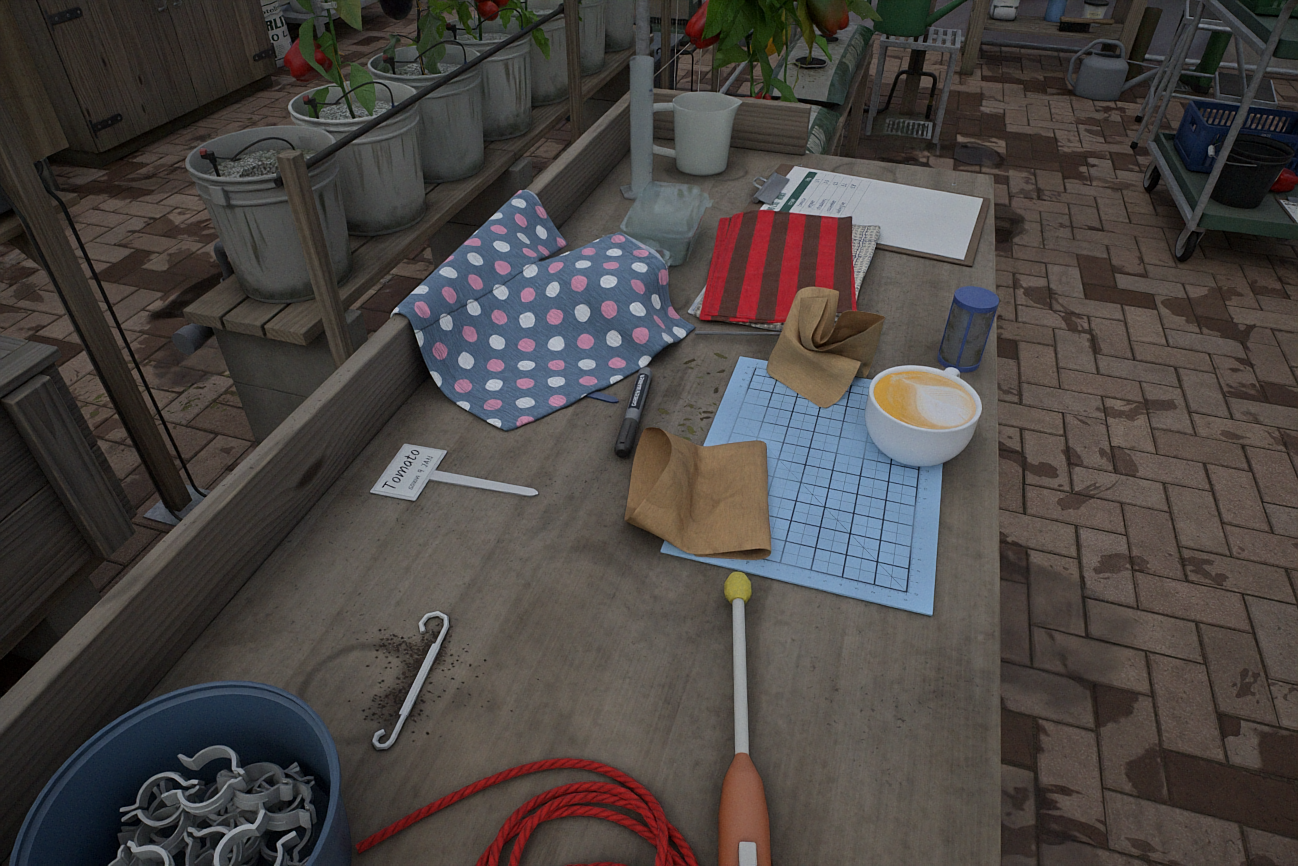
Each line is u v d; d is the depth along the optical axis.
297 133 1.790
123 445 2.098
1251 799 1.384
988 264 1.077
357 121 1.818
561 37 2.645
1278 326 2.538
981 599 0.654
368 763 0.547
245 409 2.007
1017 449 2.084
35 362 1.223
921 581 0.664
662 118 1.393
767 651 0.616
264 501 0.666
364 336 1.845
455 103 2.138
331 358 1.796
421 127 2.149
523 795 0.531
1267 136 2.853
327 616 0.640
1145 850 1.321
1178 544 1.840
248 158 1.769
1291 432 2.138
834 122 2.434
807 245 1.095
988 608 0.647
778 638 0.625
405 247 1.984
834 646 0.620
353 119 1.815
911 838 0.510
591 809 0.518
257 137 1.784
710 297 0.991
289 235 1.672
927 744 0.558
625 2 3.146
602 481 0.758
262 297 1.765
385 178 1.933
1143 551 1.819
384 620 0.637
